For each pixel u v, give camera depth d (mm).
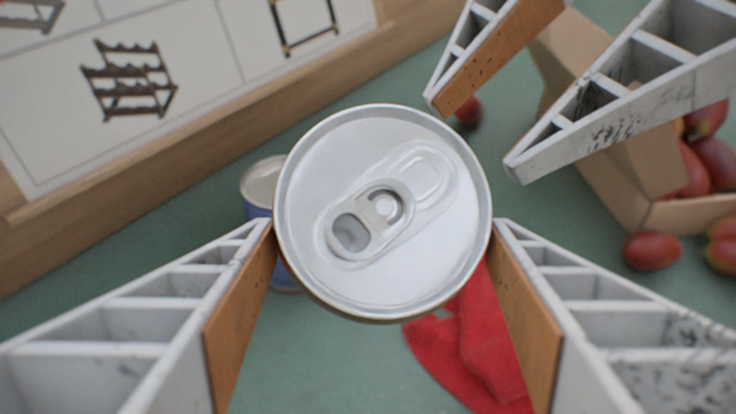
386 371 427
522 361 99
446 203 123
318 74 709
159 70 412
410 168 125
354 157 124
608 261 527
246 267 106
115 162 388
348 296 118
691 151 548
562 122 136
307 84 699
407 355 439
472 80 168
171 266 103
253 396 407
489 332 417
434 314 472
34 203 351
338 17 555
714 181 558
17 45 335
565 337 79
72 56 361
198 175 608
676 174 478
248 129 643
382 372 426
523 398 404
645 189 506
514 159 141
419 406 404
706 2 124
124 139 400
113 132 392
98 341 89
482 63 165
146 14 396
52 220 480
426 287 119
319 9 532
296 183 123
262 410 399
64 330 82
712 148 553
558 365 81
